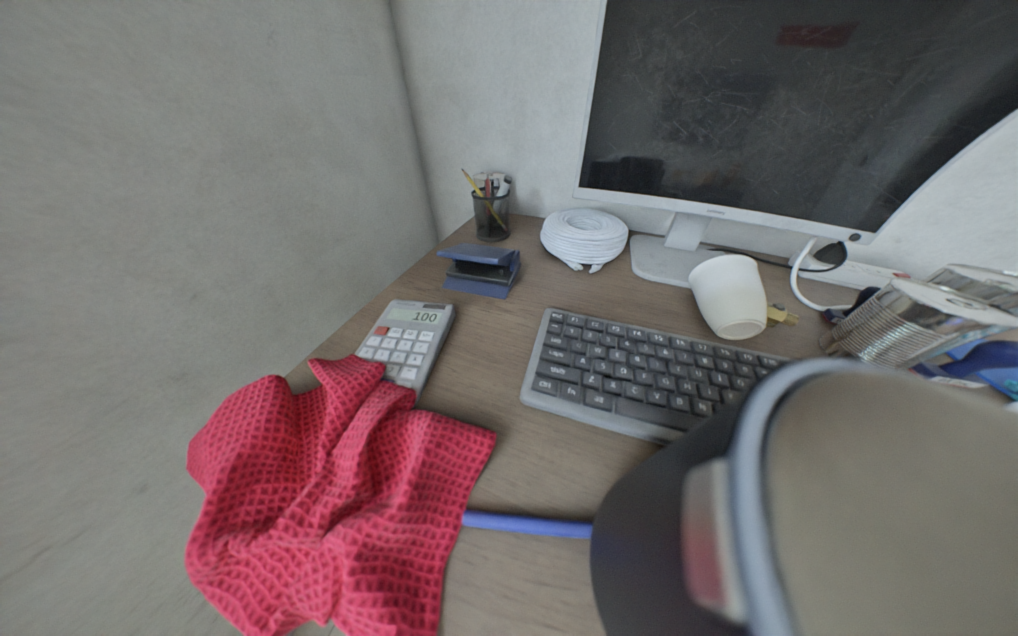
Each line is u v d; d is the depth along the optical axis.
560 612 0.130
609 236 0.392
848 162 0.248
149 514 0.256
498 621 0.127
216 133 0.256
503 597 0.136
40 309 0.176
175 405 0.270
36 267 0.171
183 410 0.278
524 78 0.437
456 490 0.175
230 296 0.313
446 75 0.476
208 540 0.125
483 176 0.529
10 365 0.172
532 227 0.561
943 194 0.314
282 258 0.371
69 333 0.189
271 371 0.388
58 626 0.220
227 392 0.328
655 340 0.267
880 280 0.351
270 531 0.128
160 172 0.221
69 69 0.167
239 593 0.126
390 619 0.113
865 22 0.189
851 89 0.215
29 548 0.197
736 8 0.214
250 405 0.184
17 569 0.196
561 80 0.420
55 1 0.162
